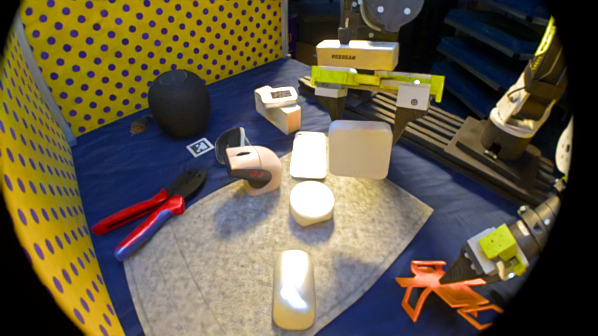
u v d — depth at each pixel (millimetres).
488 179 478
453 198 468
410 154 572
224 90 837
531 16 912
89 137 647
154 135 649
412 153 575
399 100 321
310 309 311
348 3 572
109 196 488
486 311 297
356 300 335
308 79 803
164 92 546
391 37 317
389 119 617
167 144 619
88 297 263
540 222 233
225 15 805
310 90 791
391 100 688
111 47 621
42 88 533
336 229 424
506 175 441
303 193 447
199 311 323
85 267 313
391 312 319
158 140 632
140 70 700
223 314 321
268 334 301
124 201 479
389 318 313
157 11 661
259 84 866
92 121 664
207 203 472
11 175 223
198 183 497
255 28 905
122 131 666
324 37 1927
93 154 591
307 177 512
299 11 1933
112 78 656
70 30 539
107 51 619
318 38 1924
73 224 362
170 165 560
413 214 441
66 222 336
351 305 330
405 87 314
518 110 405
